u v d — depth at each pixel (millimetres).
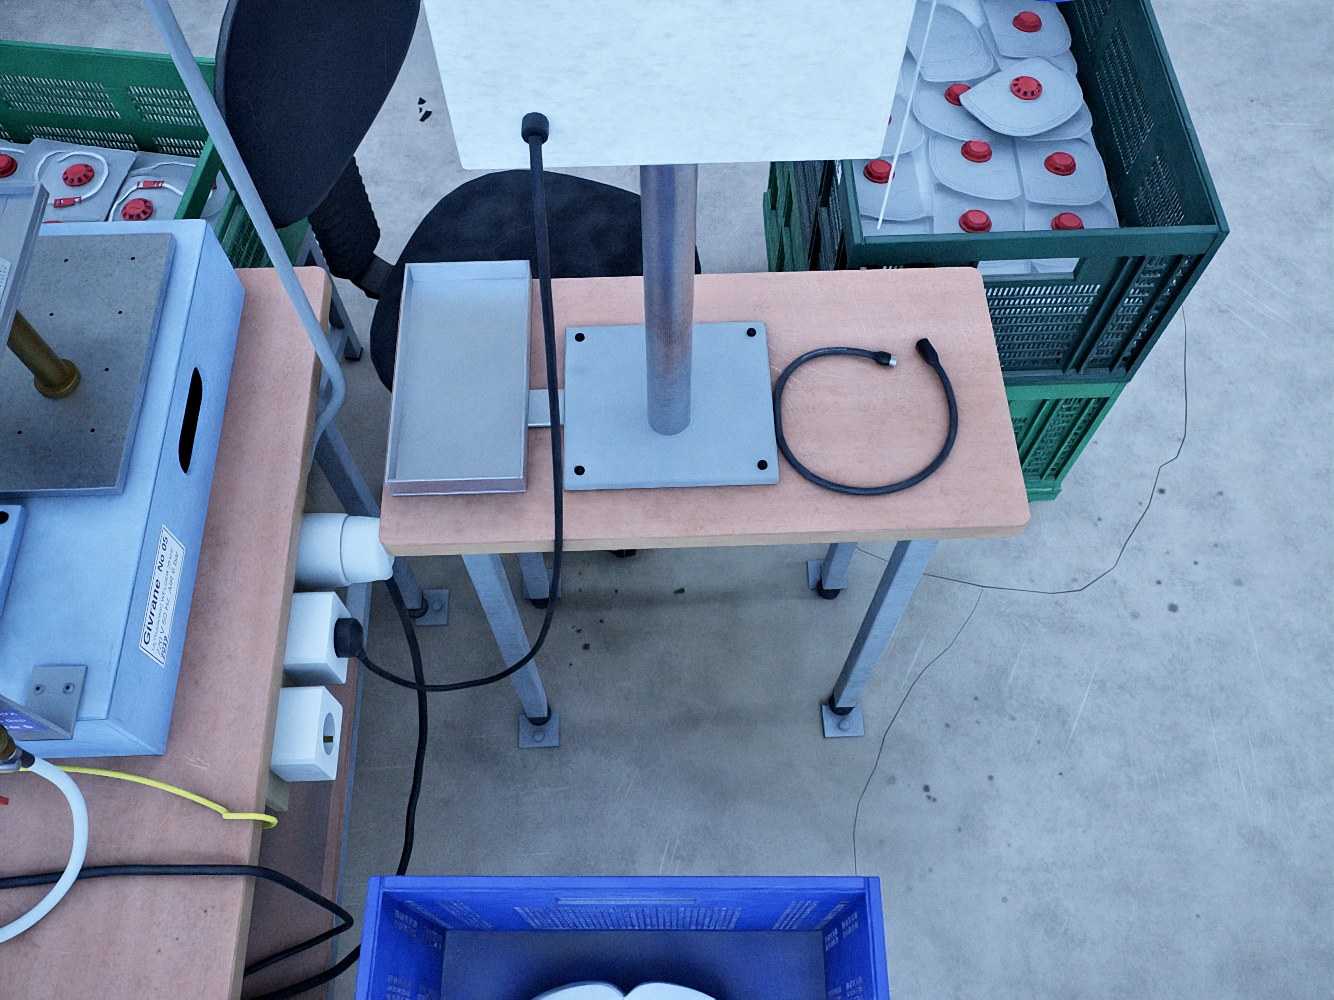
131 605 874
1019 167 1433
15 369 949
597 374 1080
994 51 1511
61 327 969
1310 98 2279
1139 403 1945
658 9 585
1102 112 1459
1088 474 1880
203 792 909
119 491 902
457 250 1573
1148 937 1546
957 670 1724
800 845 1604
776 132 665
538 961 1100
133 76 1472
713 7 585
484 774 1653
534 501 1030
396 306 1532
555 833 1613
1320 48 2345
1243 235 2115
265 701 944
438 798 1637
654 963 1098
